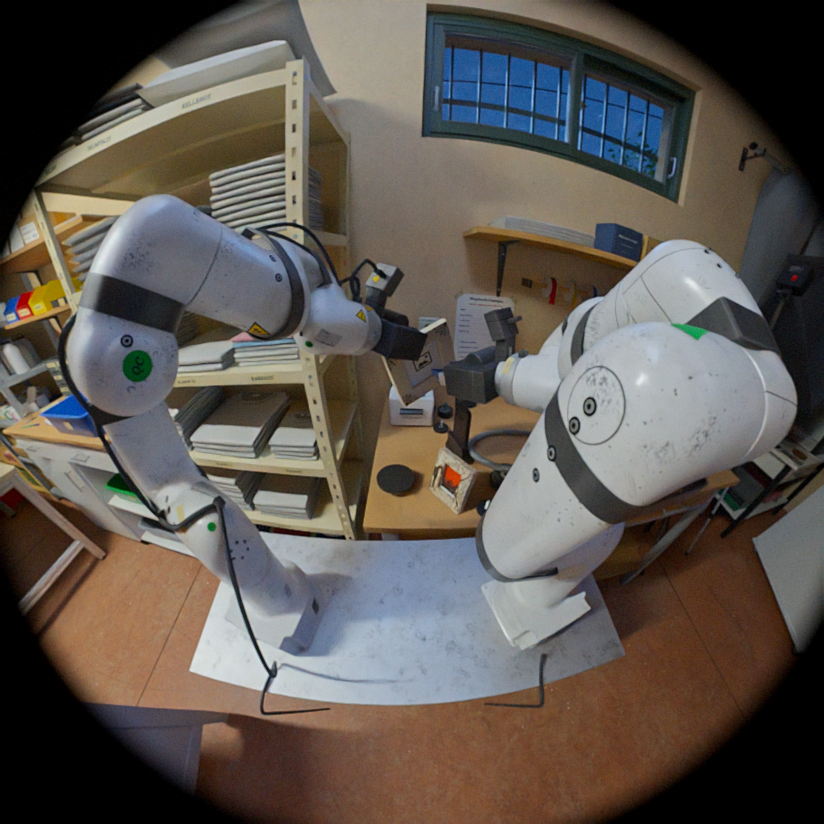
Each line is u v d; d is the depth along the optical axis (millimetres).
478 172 654
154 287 111
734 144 437
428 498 595
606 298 189
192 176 543
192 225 117
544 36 373
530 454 148
